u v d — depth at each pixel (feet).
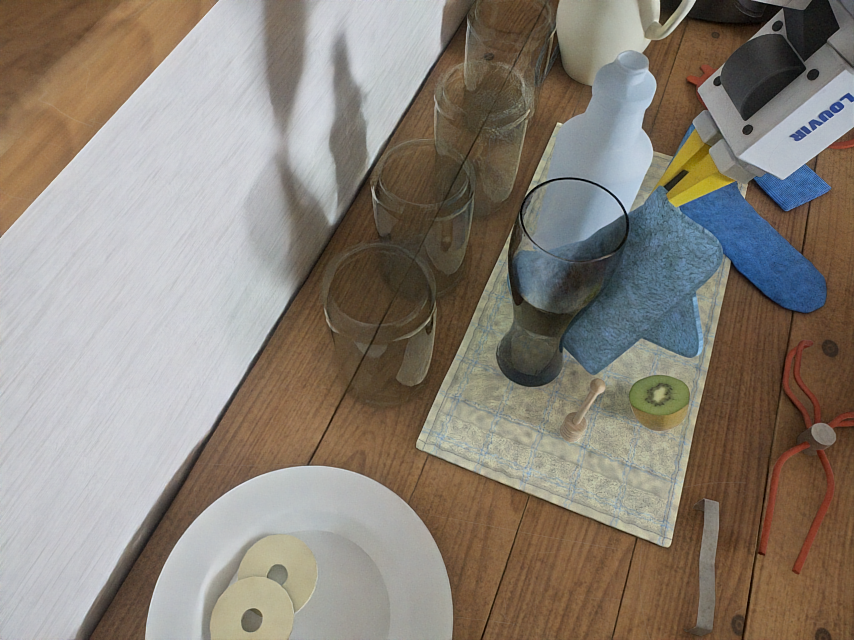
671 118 2.782
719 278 2.363
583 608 1.824
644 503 1.958
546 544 1.908
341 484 1.909
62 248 1.226
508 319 2.269
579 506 1.952
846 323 2.290
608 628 1.799
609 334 1.946
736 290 2.353
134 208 1.379
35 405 1.301
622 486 1.983
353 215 2.504
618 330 1.918
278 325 2.268
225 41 1.476
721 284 2.350
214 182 1.627
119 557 1.817
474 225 2.486
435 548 1.816
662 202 1.541
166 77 1.334
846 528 1.940
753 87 1.265
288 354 2.206
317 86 1.971
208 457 2.026
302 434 2.067
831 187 2.600
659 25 2.616
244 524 1.862
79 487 1.531
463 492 1.981
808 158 1.377
